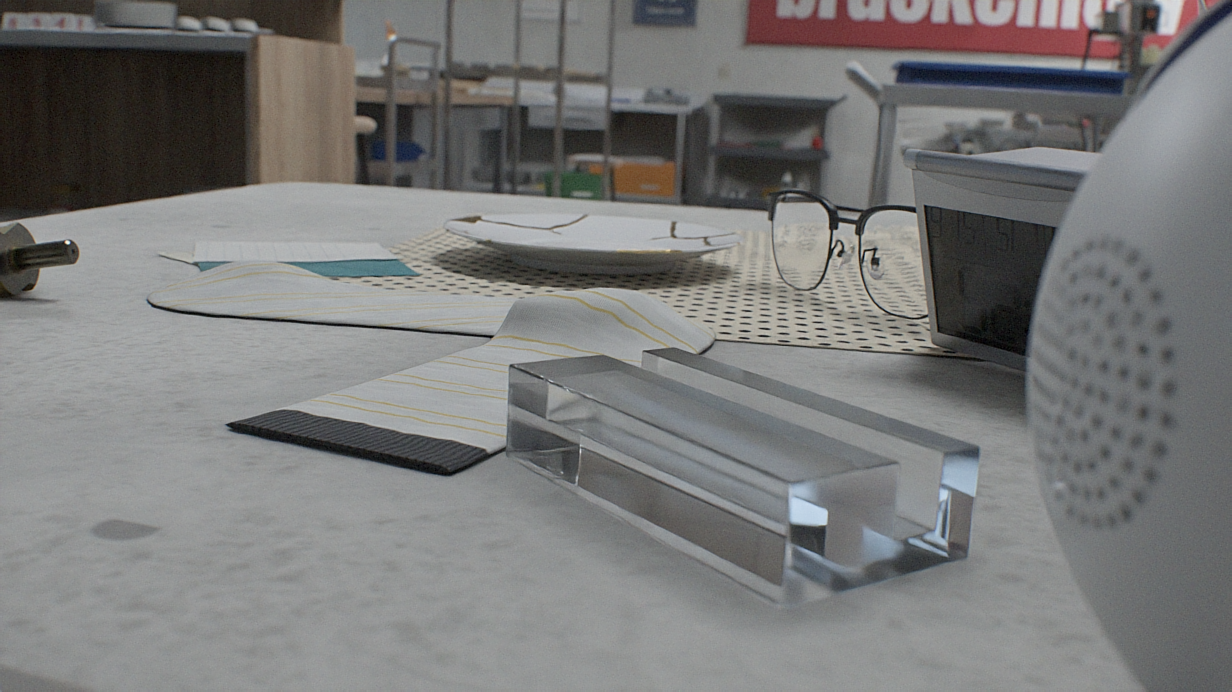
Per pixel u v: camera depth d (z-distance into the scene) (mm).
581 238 671
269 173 2095
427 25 8311
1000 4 7602
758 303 531
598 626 203
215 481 267
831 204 540
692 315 494
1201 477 118
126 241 634
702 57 8012
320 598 209
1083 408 135
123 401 328
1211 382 116
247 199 880
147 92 2503
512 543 238
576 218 699
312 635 195
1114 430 130
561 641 197
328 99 2314
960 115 7784
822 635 204
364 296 488
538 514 255
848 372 406
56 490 256
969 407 367
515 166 5824
